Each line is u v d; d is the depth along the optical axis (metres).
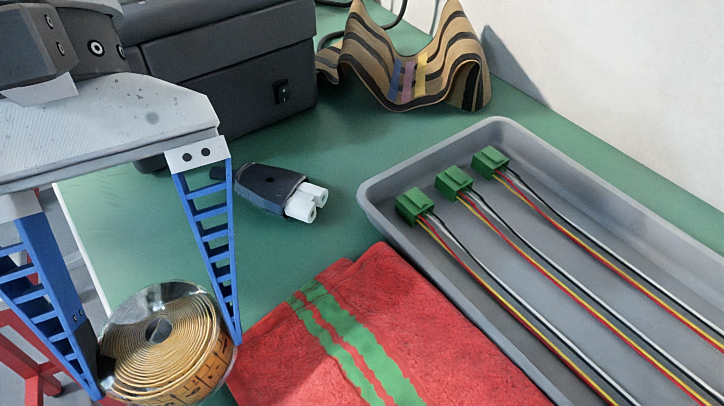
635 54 0.411
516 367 0.278
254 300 0.339
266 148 0.450
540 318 0.327
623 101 0.439
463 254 0.365
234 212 0.395
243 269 0.357
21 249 0.220
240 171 0.393
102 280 0.349
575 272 0.356
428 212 0.382
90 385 0.237
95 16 0.219
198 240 0.242
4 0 0.189
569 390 0.296
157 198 0.405
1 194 0.224
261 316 0.330
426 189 0.412
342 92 0.514
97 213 0.392
